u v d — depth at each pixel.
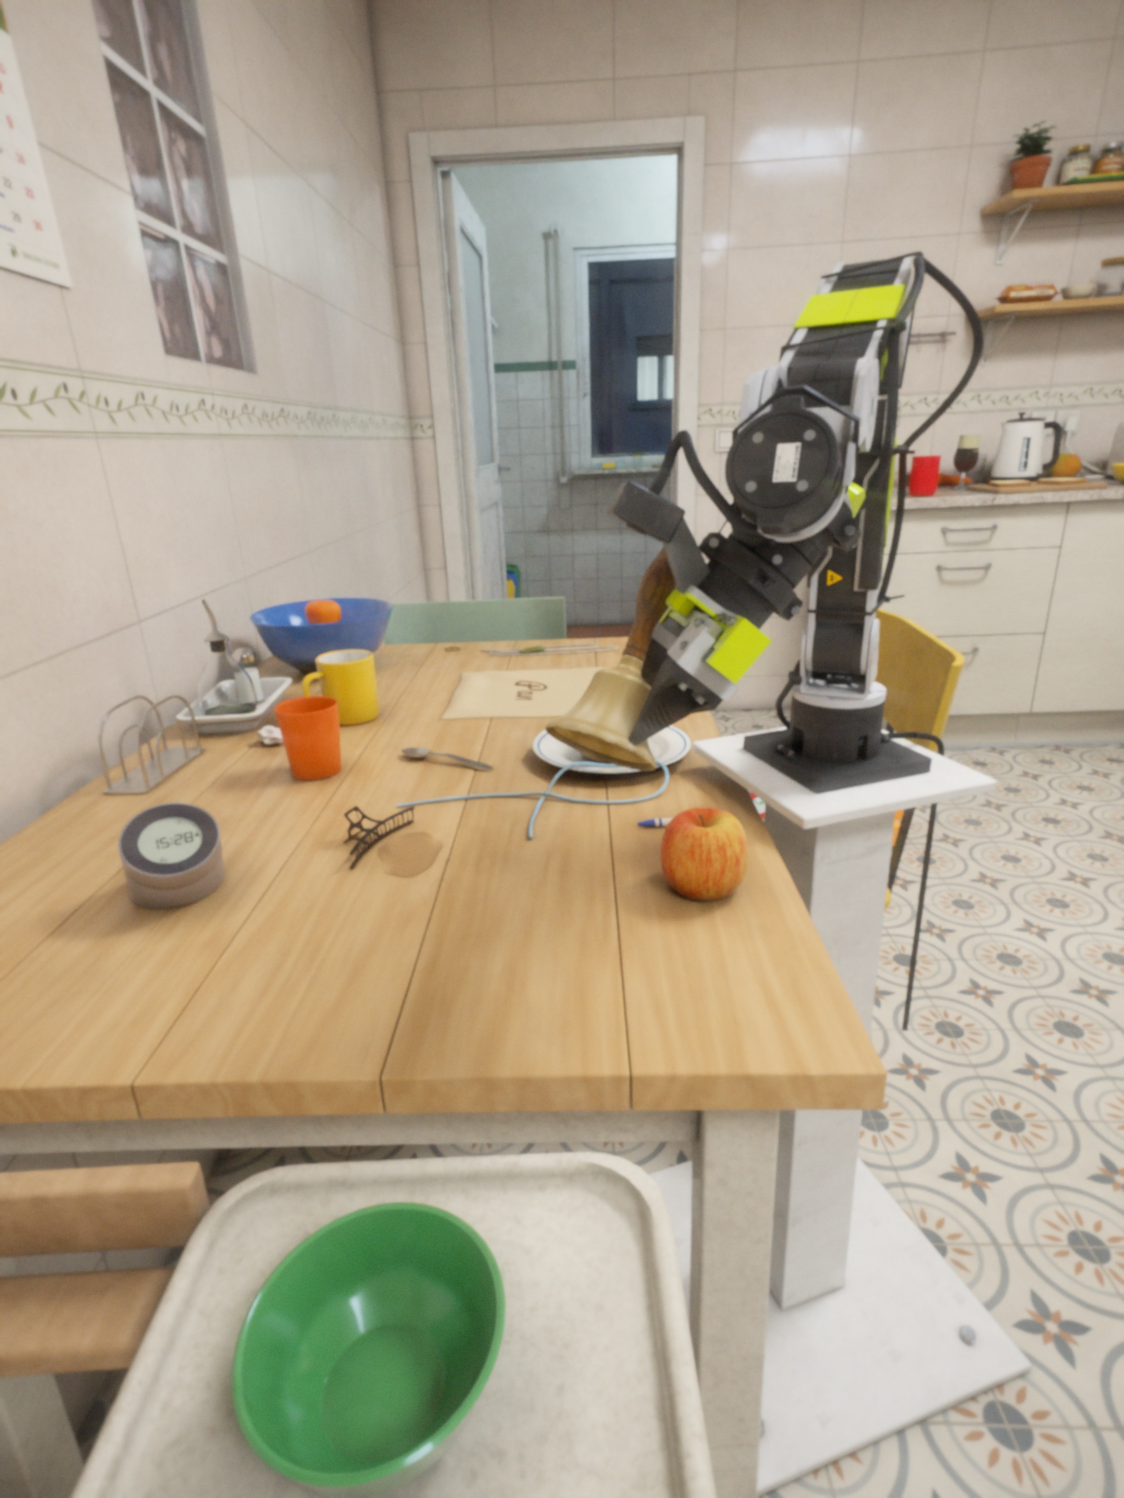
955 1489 0.936
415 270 2.959
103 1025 0.579
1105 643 2.792
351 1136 0.628
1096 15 2.675
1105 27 2.685
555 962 0.624
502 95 2.775
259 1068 0.532
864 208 2.862
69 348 1.051
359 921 0.690
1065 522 2.661
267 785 0.978
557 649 1.547
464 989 0.598
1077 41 2.699
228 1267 0.402
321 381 2.064
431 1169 0.436
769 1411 0.998
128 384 1.182
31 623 0.959
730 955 0.625
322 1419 0.334
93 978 0.631
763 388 0.523
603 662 1.455
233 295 1.613
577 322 4.628
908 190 2.842
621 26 2.705
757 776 0.859
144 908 0.725
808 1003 0.570
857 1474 0.950
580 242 4.481
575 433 4.818
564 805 0.892
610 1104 0.521
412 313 3.007
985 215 2.863
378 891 0.735
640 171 4.362
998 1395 1.020
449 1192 0.434
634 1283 0.386
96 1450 0.324
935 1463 0.958
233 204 1.573
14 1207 0.412
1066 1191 1.277
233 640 1.498
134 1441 0.333
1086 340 2.990
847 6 2.676
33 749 0.956
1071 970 1.776
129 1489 0.321
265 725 1.193
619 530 5.007
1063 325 2.975
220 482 1.466
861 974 0.947
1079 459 3.004
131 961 0.650
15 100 0.971
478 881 0.744
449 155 2.832
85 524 1.068
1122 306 2.832
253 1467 0.326
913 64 2.724
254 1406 0.311
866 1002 0.966
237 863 0.796
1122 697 2.857
